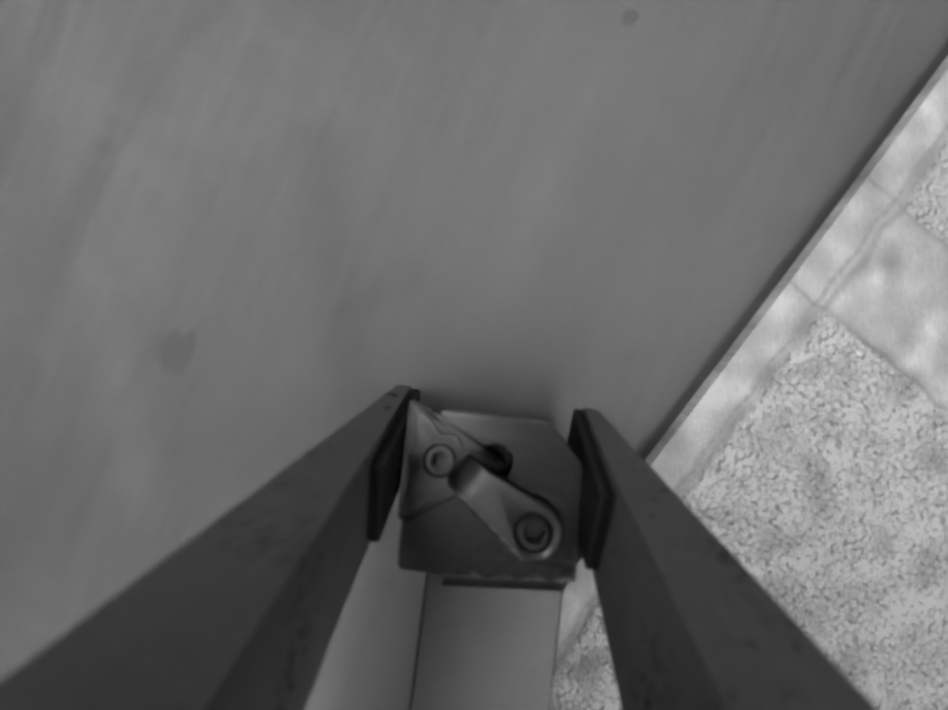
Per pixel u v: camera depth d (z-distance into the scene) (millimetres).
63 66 100
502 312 110
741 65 110
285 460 109
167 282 104
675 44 109
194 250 104
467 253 109
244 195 104
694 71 110
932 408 114
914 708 119
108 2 100
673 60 109
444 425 84
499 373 111
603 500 69
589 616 111
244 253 105
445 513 82
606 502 70
